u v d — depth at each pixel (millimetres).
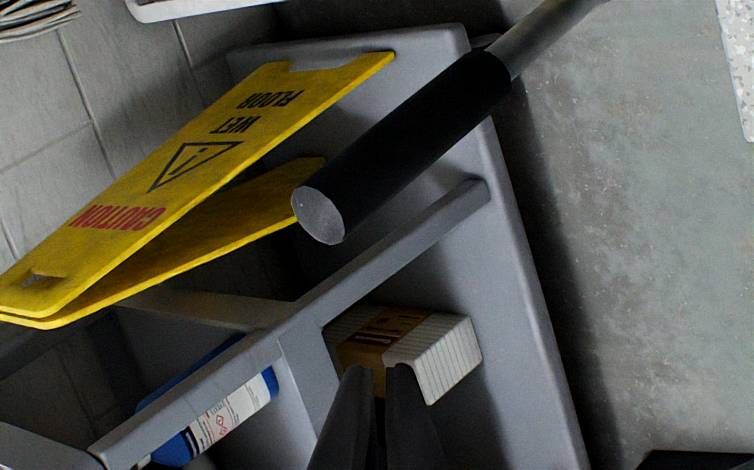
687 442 1885
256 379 1552
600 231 1808
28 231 1745
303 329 1458
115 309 1792
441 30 1615
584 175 1778
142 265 1518
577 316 1922
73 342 1805
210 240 1560
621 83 1655
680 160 1648
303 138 1904
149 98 1886
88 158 1813
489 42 1696
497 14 1744
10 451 1334
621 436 1981
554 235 1875
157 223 1461
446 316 1857
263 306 1501
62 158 1781
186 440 1476
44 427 1772
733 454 1824
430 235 1608
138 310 1629
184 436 1475
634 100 1654
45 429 1773
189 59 1936
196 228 1637
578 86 1708
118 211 1553
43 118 1755
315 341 1472
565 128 1761
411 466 124
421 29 1648
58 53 1768
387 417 133
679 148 1640
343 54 1755
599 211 1791
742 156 1575
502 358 1835
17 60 1720
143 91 1877
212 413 1505
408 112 566
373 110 1769
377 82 1736
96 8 1810
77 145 1799
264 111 1669
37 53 1743
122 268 1526
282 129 1575
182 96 1930
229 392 1386
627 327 1860
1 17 1603
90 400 1828
